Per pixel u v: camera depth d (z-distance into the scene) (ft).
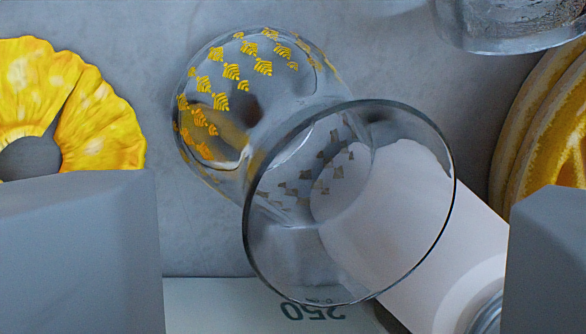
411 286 0.711
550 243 0.175
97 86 0.765
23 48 0.725
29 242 0.207
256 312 0.862
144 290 0.298
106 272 0.245
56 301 0.222
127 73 0.779
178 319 0.819
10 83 0.731
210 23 0.781
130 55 0.771
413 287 0.708
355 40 0.839
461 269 0.670
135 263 0.278
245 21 0.791
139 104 0.798
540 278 0.183
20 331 0.207
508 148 0.932
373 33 0.842
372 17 0.833
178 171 0.847
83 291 0.234
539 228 0.185
